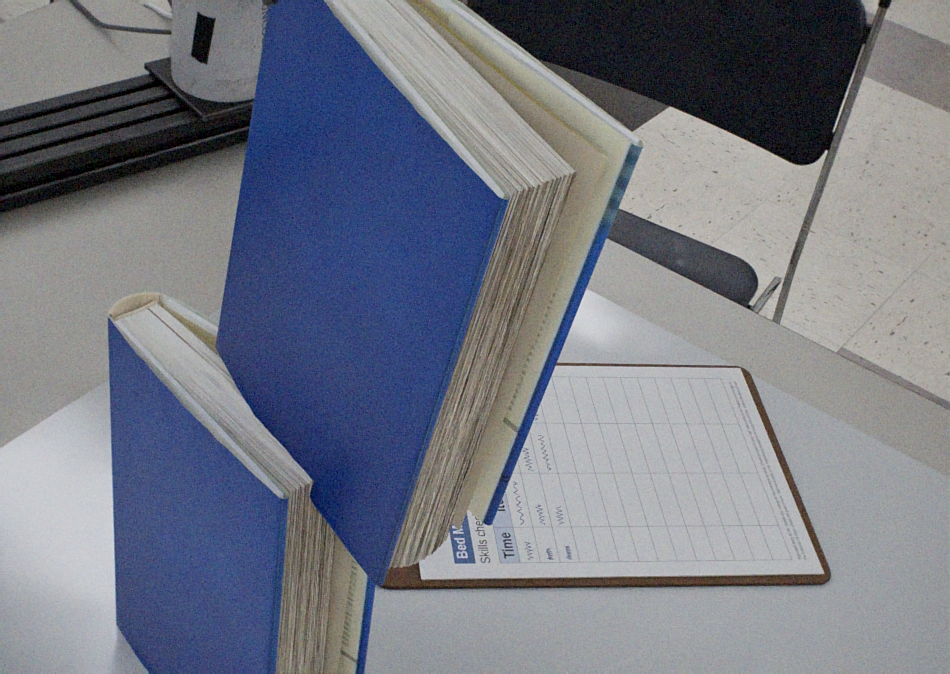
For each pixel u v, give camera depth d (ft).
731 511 3.523
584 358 3.919
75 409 3.526
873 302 8.586
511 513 3.424
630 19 6.063
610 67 6.181
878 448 3.792
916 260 8.982
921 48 11.219
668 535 3.435
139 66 4.777
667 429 3.719
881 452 3.782
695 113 6.076
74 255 3.983
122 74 4.726
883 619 3.341
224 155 4.446
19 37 4.820
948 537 3.573
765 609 3.319
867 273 8.807
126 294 3.885
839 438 3.803
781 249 8.886
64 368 3.637
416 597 3.216
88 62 4.756
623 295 4.162
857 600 3.376
